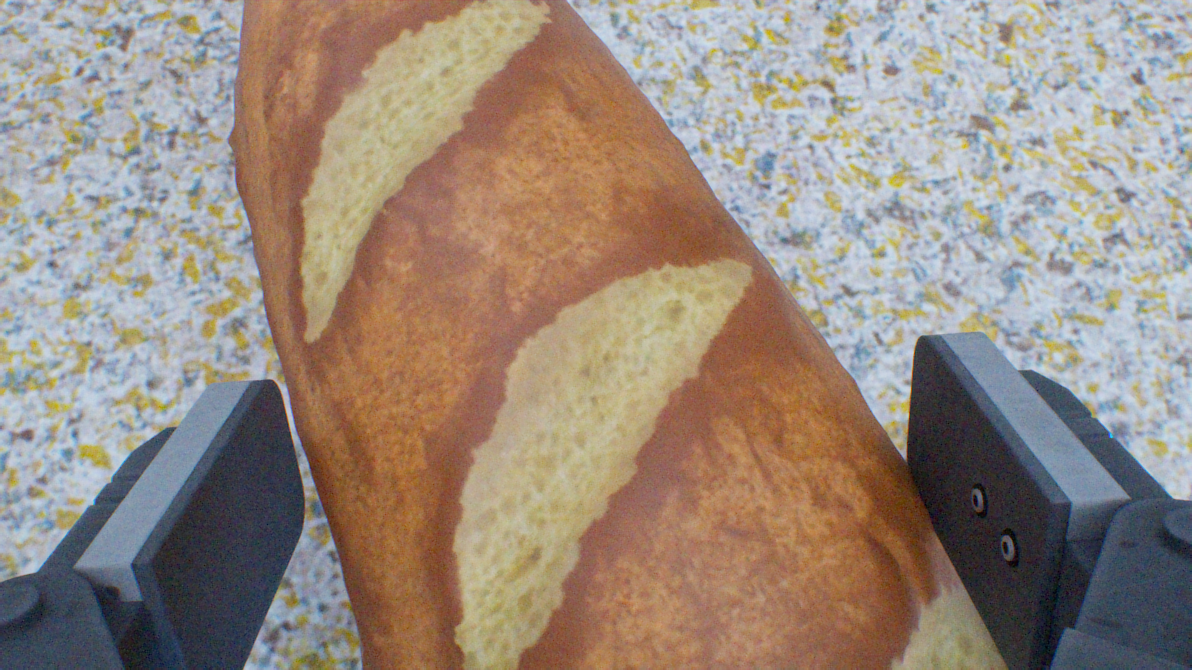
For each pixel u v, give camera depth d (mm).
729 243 126
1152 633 67
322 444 120
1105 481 85
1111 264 166
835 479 109
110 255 162
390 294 114
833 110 174
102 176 166
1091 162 172
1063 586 85
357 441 115
